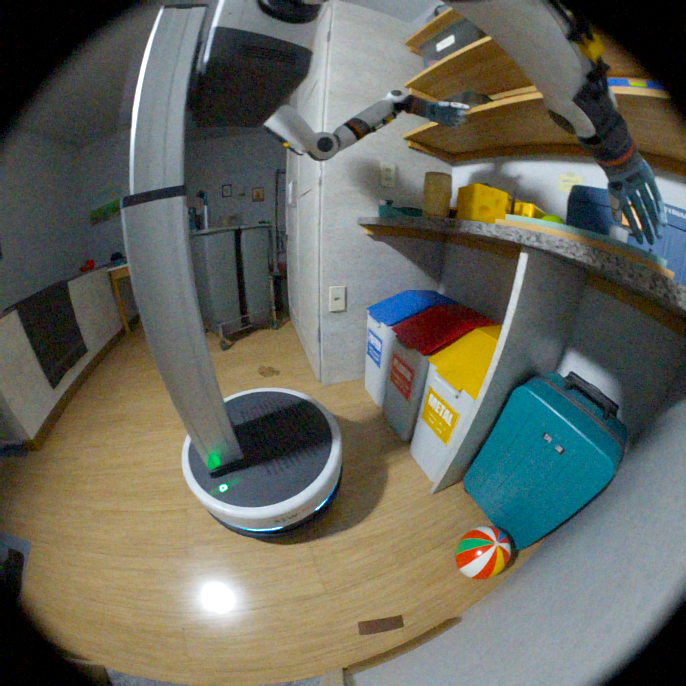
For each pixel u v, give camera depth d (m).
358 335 1.254
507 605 0.253
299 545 0.602
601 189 0.250
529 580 0.299
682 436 0.115
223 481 0.529
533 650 0.075
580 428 0.362
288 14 0.100
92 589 0.221
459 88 0.547
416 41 0.435
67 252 1.436
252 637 0.317
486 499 0.638
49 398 0.718
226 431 0.506
